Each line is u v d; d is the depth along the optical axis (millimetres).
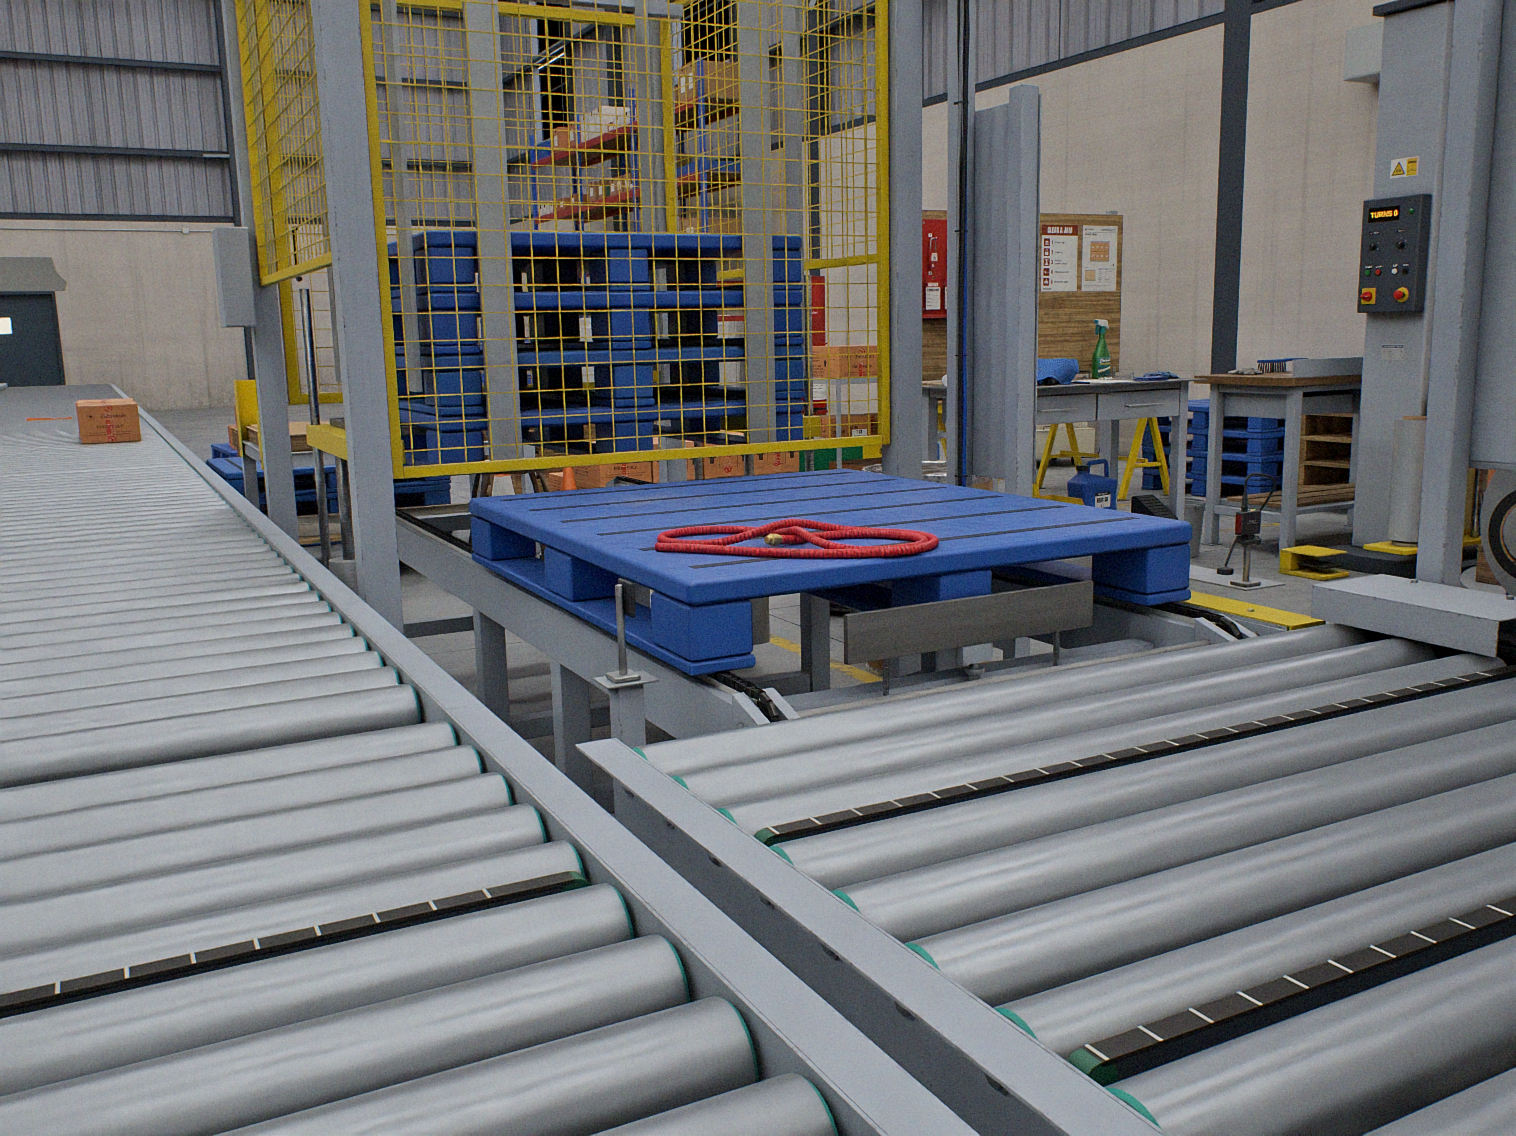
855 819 1362
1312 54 8642
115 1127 866
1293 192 8885
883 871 1275
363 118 2703
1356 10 8321
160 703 1841
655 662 2088
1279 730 1651
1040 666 2211
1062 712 1702
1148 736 1606
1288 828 1362
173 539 3380
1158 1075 868
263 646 2225
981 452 3307
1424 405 5539
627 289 3248
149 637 2264
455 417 3098
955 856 1314
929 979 1001
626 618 2213
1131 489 8723
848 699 2038
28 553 3219
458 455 3115
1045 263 5907
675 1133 818
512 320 3087
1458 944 1077
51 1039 960
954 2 3138
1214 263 9558
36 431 8043
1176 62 9683
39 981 1057
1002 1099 952
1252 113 9120
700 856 1411
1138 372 10355
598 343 3330
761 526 2165
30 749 1658
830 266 3698
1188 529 2314
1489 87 2028
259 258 4039
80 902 1186
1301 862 1221
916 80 3298
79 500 4322
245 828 1360
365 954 1071
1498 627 1882
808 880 1187
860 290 13856
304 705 1815
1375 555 5667
